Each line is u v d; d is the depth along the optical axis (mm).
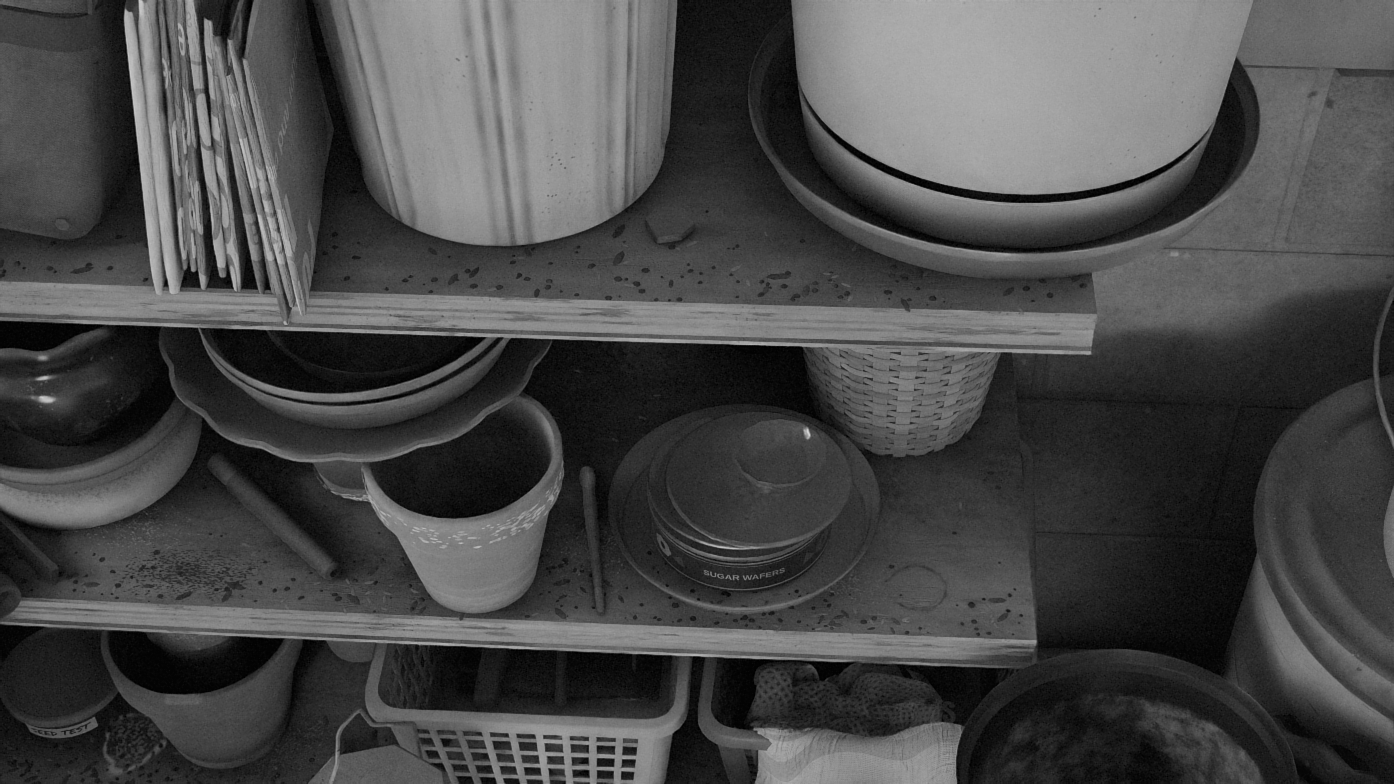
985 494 1515
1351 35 1531
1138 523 1984
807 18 1187
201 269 1185
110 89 1175
